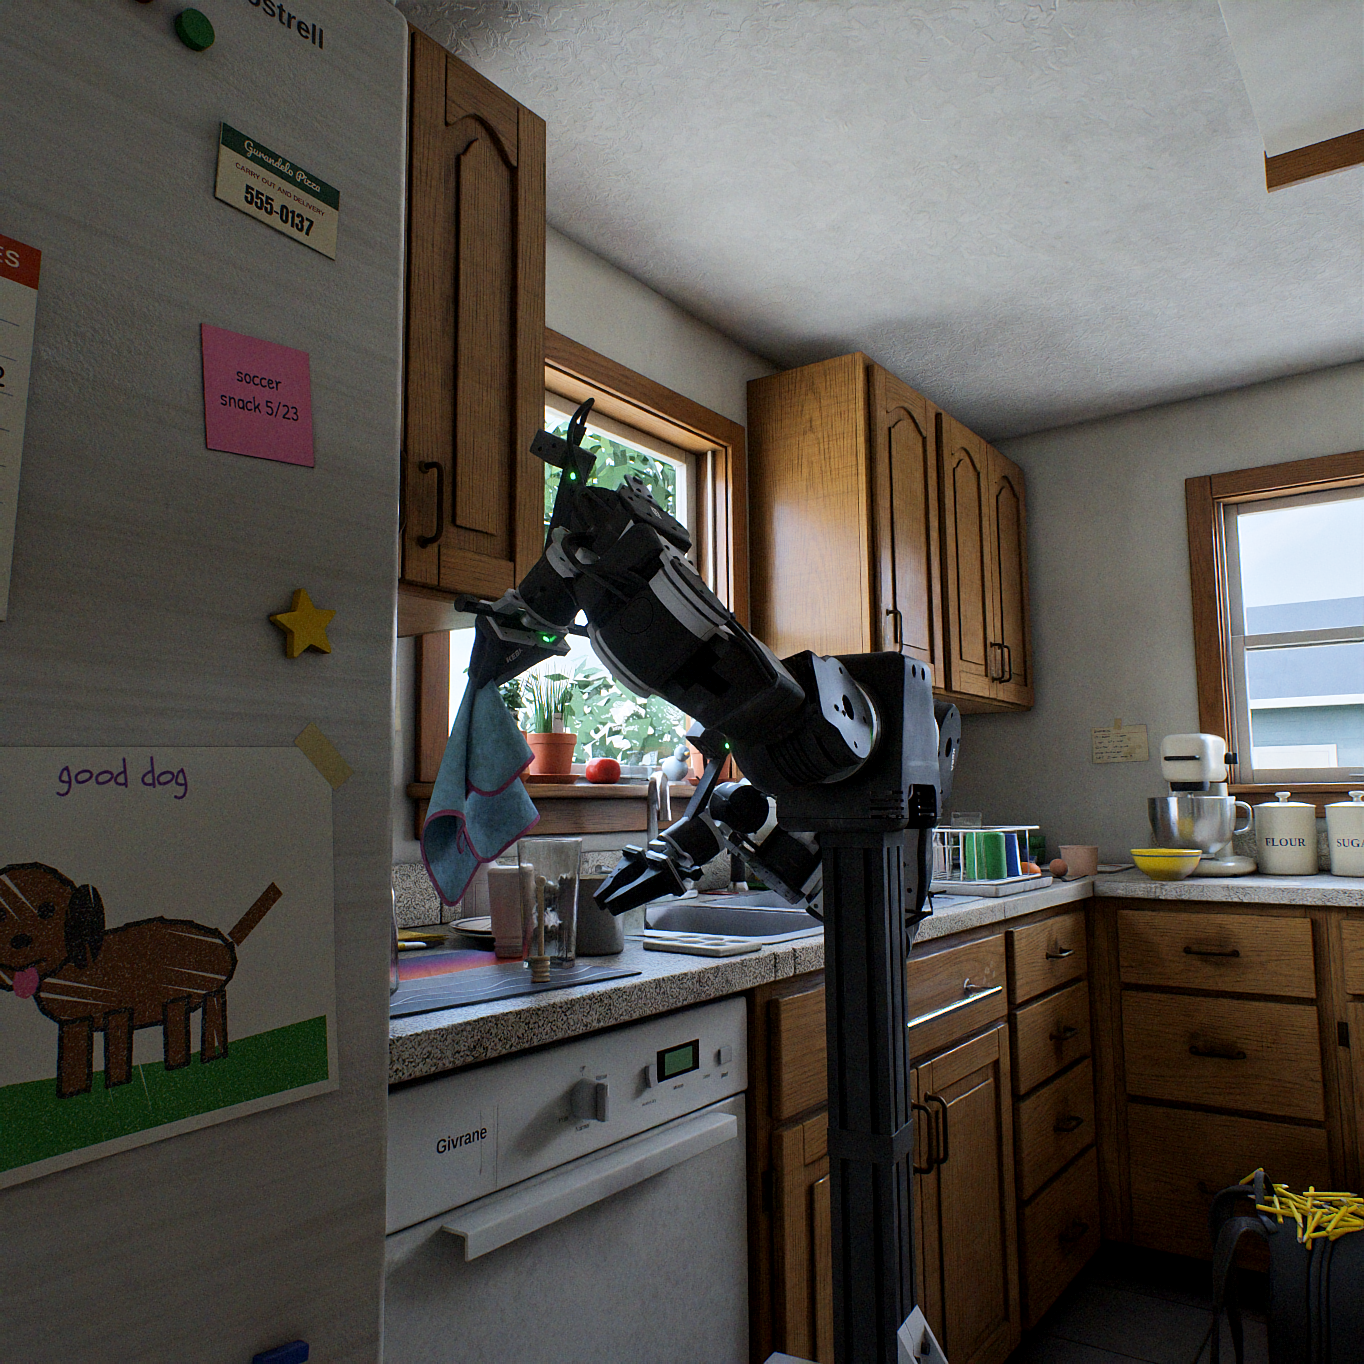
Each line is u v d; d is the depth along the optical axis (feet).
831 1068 3.361
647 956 4.549
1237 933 7.968
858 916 3.364
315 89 2.466
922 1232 5.723
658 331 7.960
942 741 3.805
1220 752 9.265
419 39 4.736
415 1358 3.148
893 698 3.282
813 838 4.140
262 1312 2.152
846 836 3.400
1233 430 10.140
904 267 7.713
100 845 1.960
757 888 7.711
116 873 1.979
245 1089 2.145
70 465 1.967
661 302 8.017
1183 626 10.248
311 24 2.470
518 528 5.023
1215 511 10.177
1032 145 6.335
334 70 2.514
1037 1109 7.262
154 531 2.086
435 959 4.438
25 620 1.887
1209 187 6.820
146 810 2.031
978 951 6.613
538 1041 3.462
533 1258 3.556
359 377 2.510
